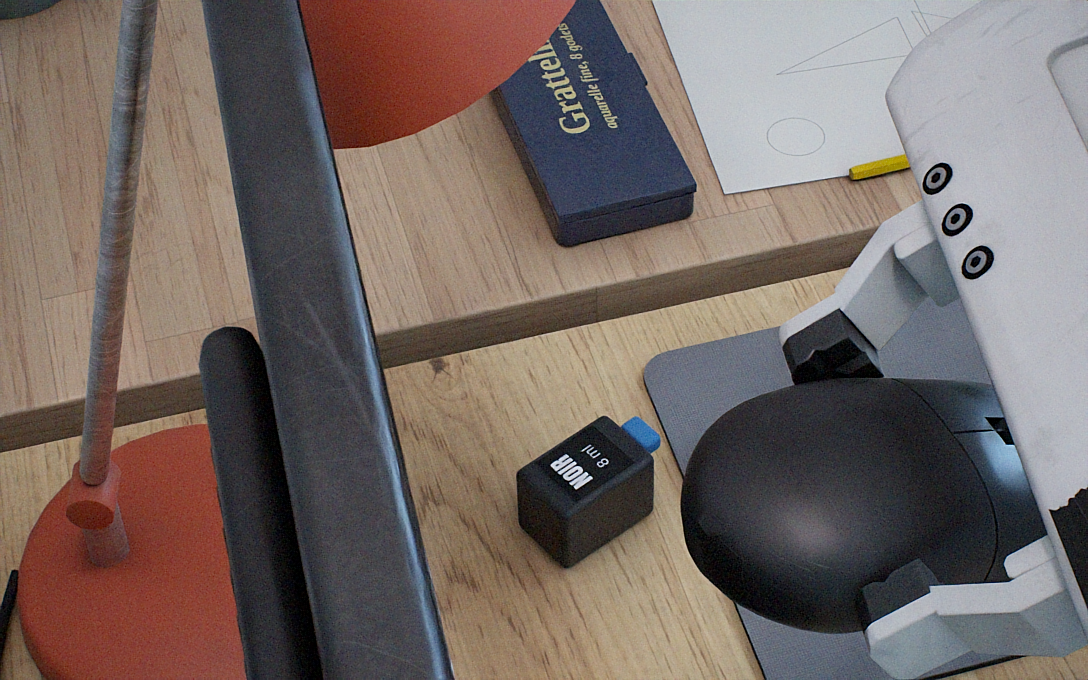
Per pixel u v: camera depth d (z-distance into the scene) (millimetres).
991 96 519
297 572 501
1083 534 436
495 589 899
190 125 1093
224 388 535
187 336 998
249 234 479
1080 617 429
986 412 515
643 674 869
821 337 522
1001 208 498
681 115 1088
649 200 1022
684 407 956
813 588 477
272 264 470
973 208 503
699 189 1052
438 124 1088
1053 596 443
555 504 882
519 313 1011
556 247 1029
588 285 1012
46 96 1112
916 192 1047
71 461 951
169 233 1043
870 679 860
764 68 1108
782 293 1005
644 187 1022
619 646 879
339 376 448
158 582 876
